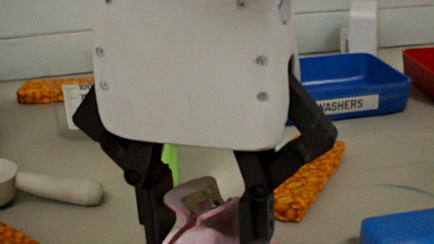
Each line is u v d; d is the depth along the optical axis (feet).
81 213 1.633
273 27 1.079
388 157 1.856
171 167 1.699
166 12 1.093
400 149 1.902
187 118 1.171
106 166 1.880
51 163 1.912
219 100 1.136
